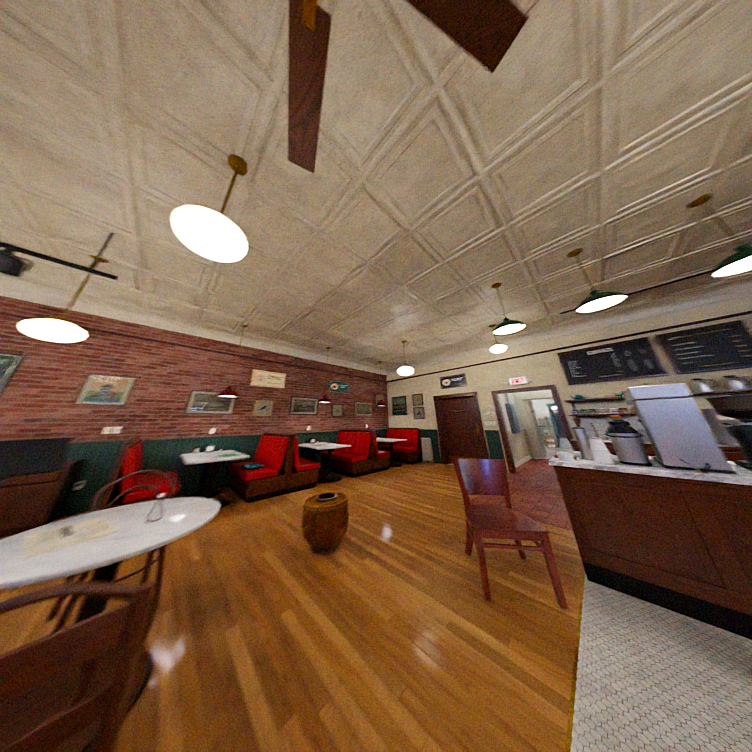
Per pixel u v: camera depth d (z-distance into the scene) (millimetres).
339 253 2208
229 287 2741
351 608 1166
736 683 814
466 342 4782
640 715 730
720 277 1639
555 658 908
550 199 1701
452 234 2010
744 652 921
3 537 1965
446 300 3111
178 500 1233
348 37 974
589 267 2462
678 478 1194
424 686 818
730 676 836
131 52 1002
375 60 1035
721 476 1106
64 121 1230
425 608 1159
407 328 4023
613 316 3552
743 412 1260
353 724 717
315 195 1650
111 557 708
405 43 991
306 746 670
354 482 3608
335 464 4345
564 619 1084
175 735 698
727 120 1262
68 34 957
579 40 986
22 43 976
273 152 1379
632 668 867
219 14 915
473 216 1834
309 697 790
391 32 959
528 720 721
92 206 1710
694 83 1122
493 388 4686
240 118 1229
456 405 5316
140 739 690
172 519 986
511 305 3269
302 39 702
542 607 1155
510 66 1060
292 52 730
